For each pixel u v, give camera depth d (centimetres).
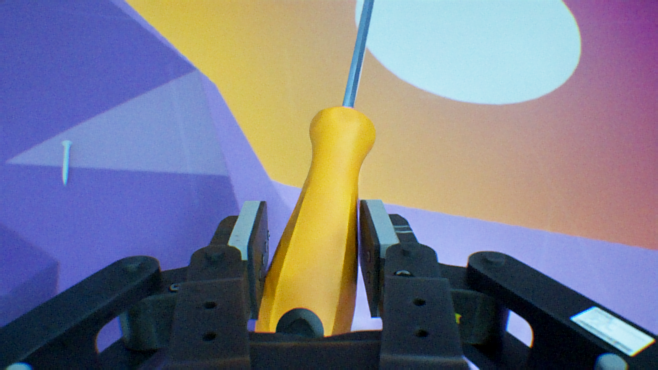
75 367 7.8
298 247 13.5
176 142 27.6
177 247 24.1
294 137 27.4
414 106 28.3
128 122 28.5
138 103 29.3
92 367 8.2
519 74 29.5
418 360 5.9
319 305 12.6
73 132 28.3
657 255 22.8
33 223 25.1
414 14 32.6
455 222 24.3
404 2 33.3
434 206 24.9
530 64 29.9
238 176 26.2
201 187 25.9
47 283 23.2
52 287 23.1
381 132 27.4
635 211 24.2
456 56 30.4
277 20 32.7
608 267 22.6
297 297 12.7
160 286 10.2
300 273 13.0
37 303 22.6
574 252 23.2
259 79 29.8
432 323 7.2
